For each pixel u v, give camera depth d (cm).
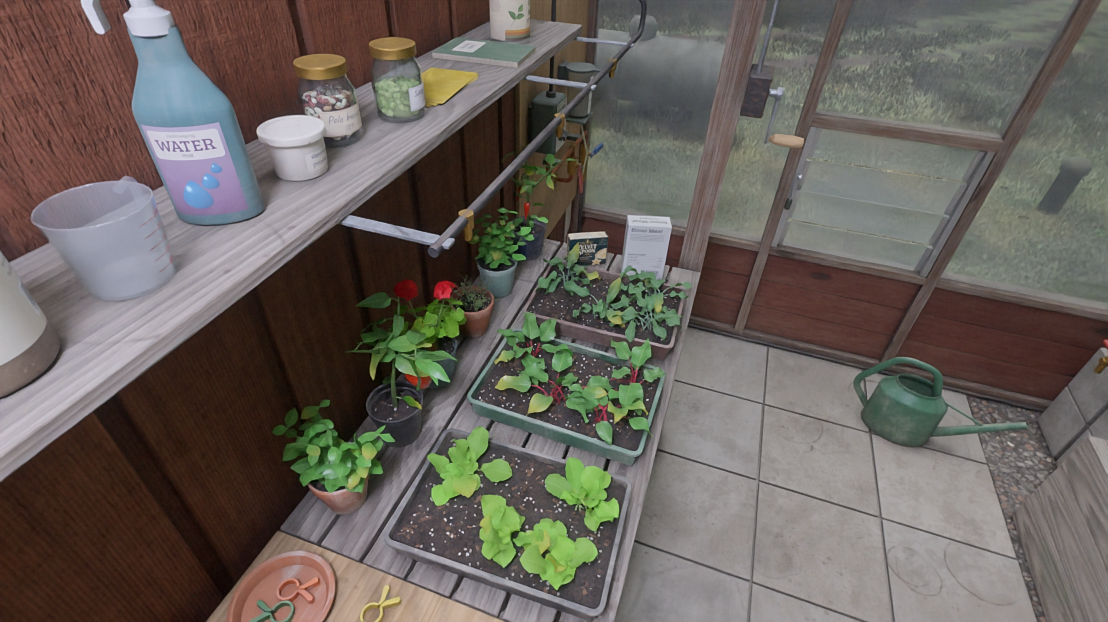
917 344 232.3
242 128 73.6
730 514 188.0
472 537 90.8
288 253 56.8
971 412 228.1
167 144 52.7
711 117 134.3
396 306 122.2
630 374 114.5
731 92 129.6
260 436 90.7
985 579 174.1
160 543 76.9
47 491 61.0
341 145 75.0
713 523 185.3
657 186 561.8
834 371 242.3
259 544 96.9
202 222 57.9
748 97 125.5
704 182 144.2
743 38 122.6
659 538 180.6
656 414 117.9
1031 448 213.8
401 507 93.6
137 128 61.0
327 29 83.9
